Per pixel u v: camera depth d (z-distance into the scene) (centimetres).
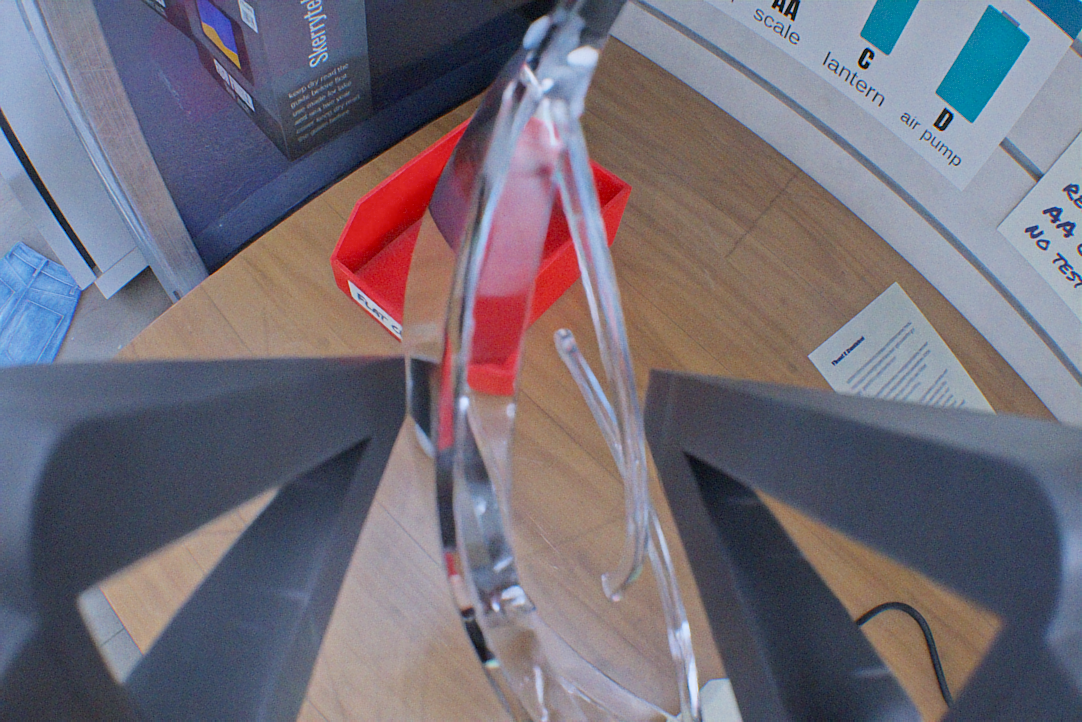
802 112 47.5
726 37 47.3
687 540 8.2
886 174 45.3
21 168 88.1
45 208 99.0
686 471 8.4
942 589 35.6
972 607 35.1
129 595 29.7
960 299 45.7
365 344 38.8
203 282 39.3
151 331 37.2
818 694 5.5
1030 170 34.7
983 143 36.1
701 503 7.8
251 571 6.3
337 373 6.7
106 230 117.5
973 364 44.2
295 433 5.7
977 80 33.5
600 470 37.0
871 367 42.6
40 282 130.6
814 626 6.2
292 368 6.2
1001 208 38.0
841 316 44.3
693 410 8.2
